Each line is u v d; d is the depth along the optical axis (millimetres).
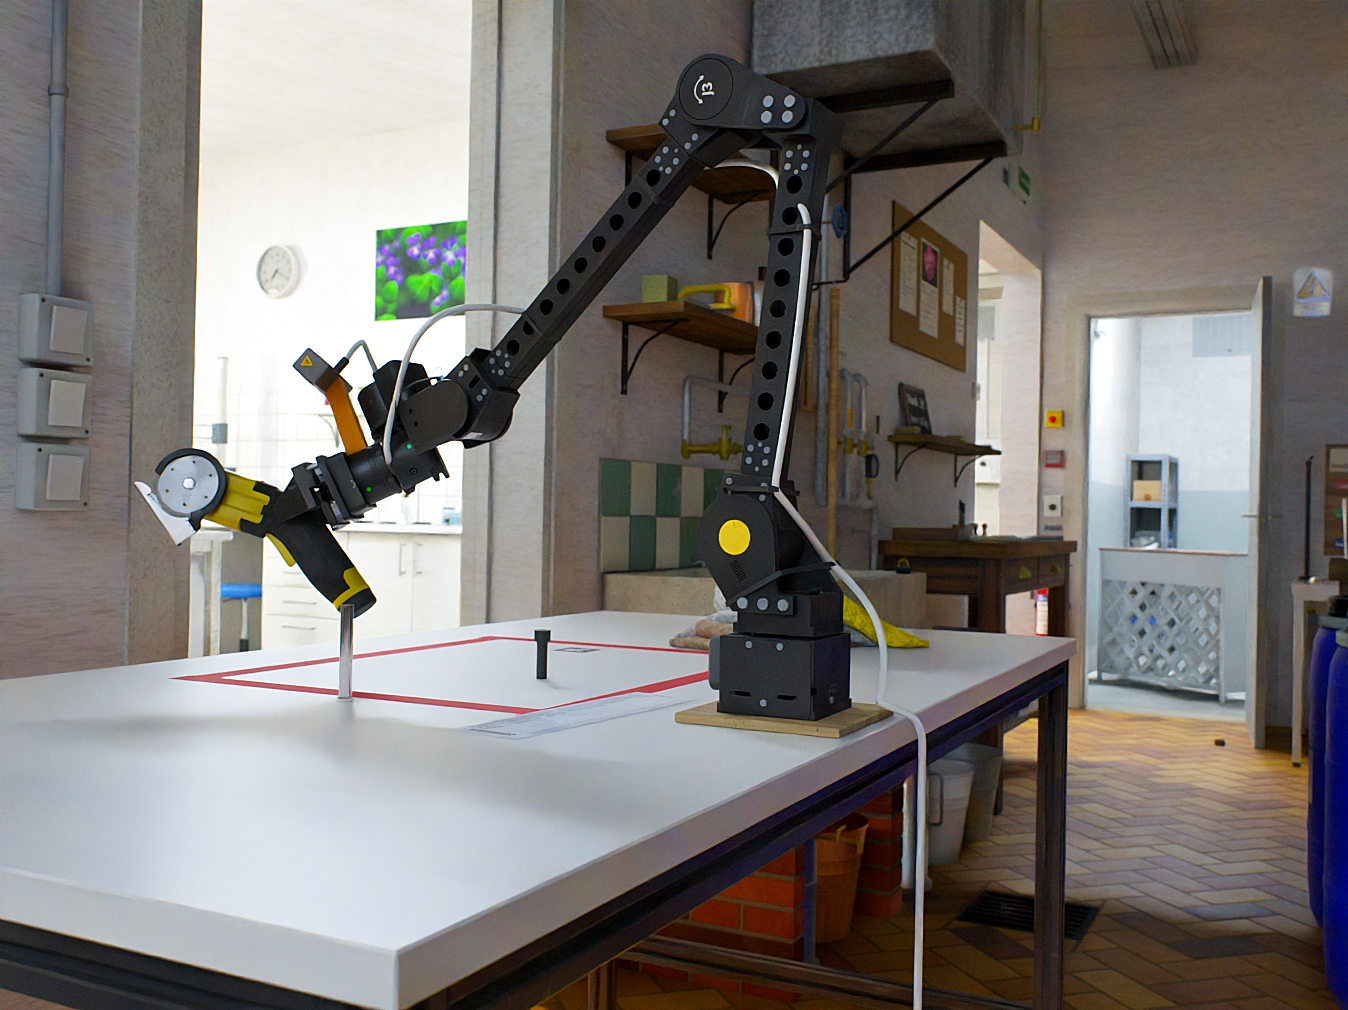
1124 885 3438
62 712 1080
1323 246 6204
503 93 2630
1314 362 6215
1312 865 3085
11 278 1536
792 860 2548
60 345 1551
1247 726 6105
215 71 5961
